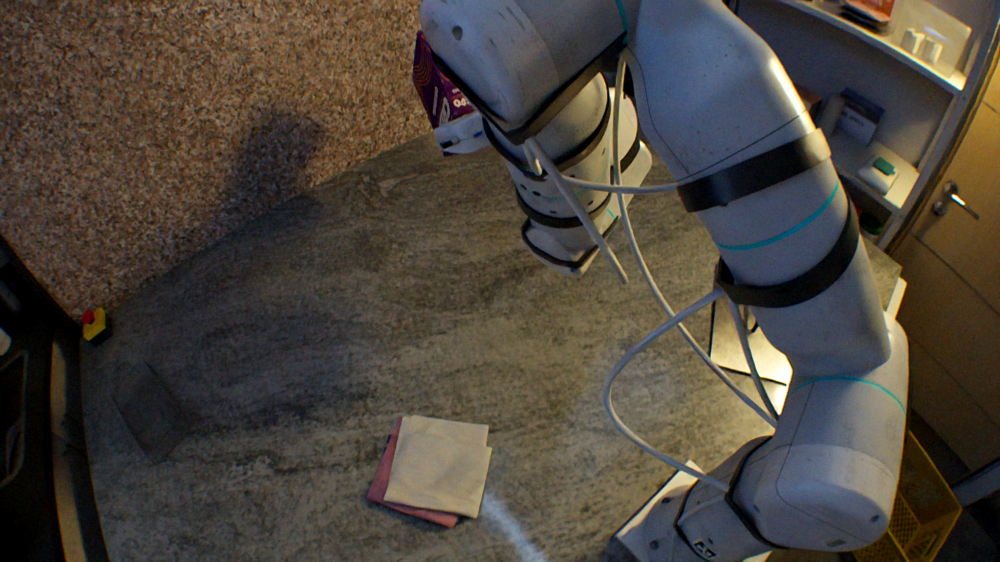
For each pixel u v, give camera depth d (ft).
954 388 3.567
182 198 2.906
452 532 1.967
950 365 3.559
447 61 0.826
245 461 2.156
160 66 2.187
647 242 3.207
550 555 1.887
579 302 2.863
